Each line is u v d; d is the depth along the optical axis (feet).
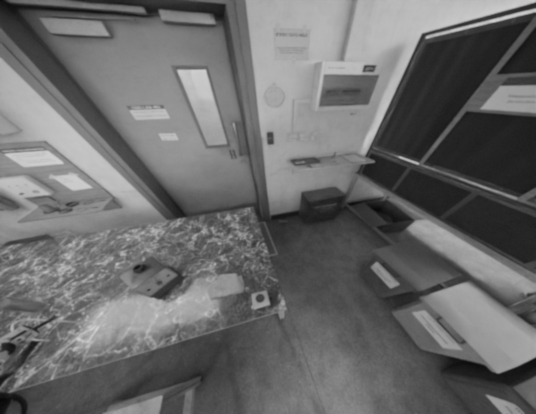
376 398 2.931
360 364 3.294
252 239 3.422
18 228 4.223
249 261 2.983
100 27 2.495
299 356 3.403
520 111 2.343
